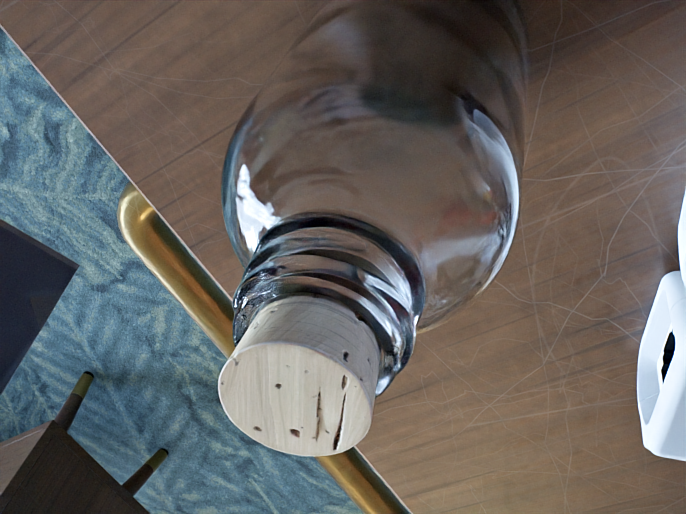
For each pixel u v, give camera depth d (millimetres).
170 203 194
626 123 159
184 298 278
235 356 76
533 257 181
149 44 172
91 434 1710
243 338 79
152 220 266
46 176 1346
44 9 173
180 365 1532
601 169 166
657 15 147
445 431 217
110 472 1771
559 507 224
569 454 212
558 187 170
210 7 164
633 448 206
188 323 1466
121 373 1581
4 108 1287
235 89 173
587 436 207
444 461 224
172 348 1511
